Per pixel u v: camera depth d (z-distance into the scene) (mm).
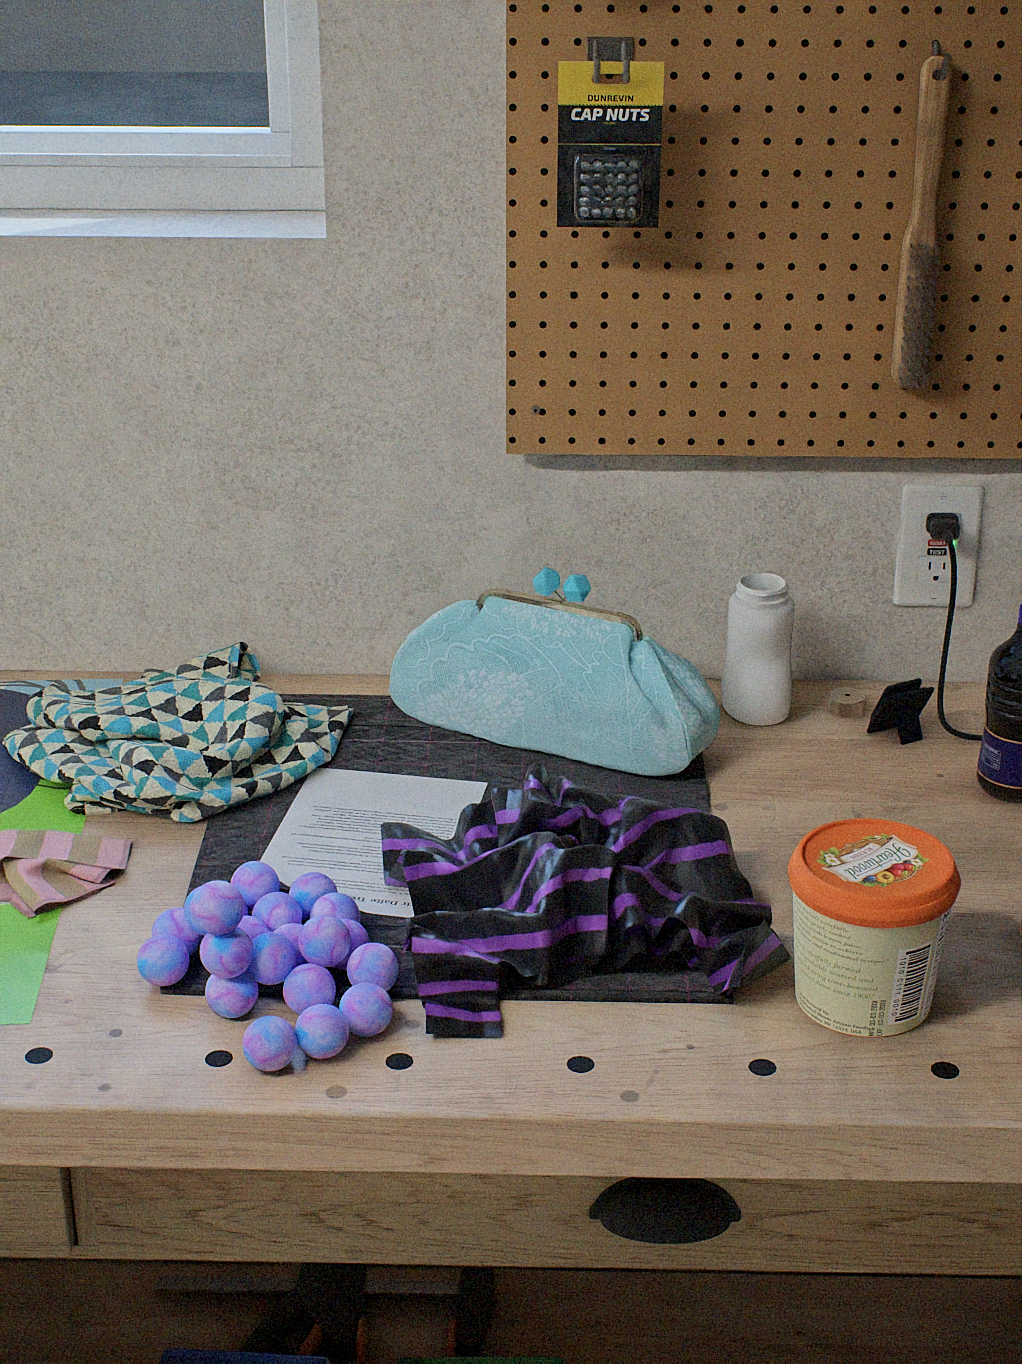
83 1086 1375
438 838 1635
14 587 1901
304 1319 2087
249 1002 1432
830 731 1824
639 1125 1349
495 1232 1462
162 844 1651
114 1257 1499
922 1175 1361
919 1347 2067
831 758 1780
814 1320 2100
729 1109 1354
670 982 1475
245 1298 2127
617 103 1615
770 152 1690
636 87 1608
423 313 1780
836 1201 1443
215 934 1408
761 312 1748
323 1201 1454
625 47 1651
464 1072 1389
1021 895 1586
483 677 1771
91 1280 2150
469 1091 1370
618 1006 1456
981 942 1528
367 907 1560
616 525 1860
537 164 1699
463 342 1791
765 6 1641
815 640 1905
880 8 1640
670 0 1641
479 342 1790
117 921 1552
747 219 1715
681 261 1731
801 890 1399
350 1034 1426
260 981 1440
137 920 1553
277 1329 2054
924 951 1398
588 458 1834
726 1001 1458
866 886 1386
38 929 1541
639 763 1725
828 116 1677
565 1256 1470
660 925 1489
